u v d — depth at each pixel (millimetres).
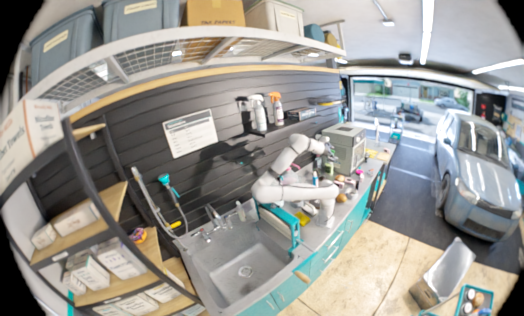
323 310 960
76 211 254
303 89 1332
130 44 333
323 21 1149
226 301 763
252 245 1217
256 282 918
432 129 4785
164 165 767
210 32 525
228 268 1041
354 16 941
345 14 933
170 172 799
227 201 1107
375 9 717
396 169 2824
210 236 1021
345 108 6249
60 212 291
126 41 316
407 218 1660
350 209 1083
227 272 1006
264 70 1031
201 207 980
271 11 701
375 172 1454
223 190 1065
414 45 1285
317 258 950
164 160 762
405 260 1134
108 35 266
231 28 575
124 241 331
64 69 153
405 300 714
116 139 561
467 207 806
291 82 1223
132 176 658
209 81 829
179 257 870
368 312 790
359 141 1399
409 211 1755
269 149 1248
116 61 404
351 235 1531
